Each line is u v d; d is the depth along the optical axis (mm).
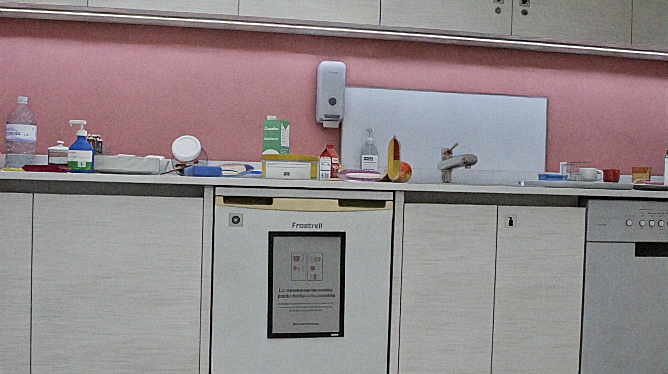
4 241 1763
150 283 1828
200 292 1851
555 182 2102
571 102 2664
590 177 2098
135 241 1819
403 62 2548
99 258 1805
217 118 2439
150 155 2294
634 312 2067
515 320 2004
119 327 1817
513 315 2002
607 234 2044
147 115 2398
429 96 2551
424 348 1959
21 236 1770
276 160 1921
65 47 2347
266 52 2463
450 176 2449
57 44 2342
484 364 1991
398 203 1937
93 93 2366
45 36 2335
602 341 2051
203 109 2430
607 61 2686
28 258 1774
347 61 2512
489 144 2594
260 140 2466
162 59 2403
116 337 1816
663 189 2104
